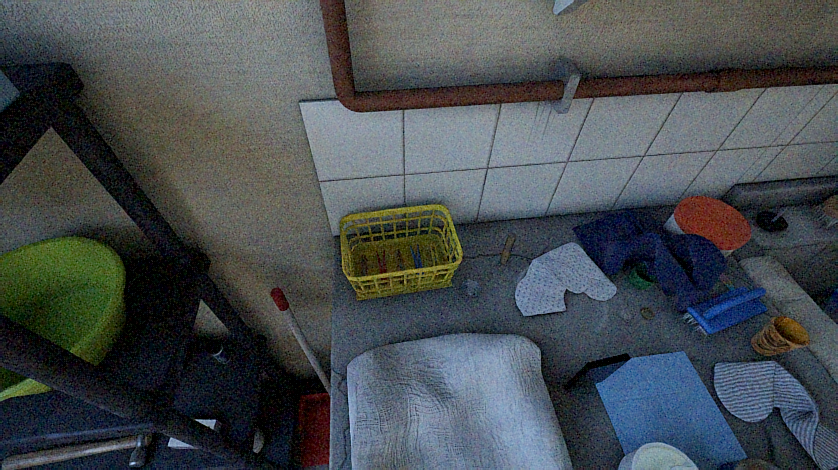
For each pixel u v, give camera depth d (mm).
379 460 455
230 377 940
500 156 638
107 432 521
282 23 444
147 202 573
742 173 751
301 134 566
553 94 510
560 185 713
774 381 552
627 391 554
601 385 560
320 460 1233
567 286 663
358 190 660
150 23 426
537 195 728
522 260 711
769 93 602
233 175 610
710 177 749
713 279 605
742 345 601
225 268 798
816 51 560
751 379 554
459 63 509
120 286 556
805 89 605
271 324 1015
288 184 639
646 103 589
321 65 488
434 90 495
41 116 387
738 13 500
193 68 471
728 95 596
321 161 600
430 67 509
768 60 563
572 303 652
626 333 615
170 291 666
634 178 724
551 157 654
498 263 707
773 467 459
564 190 726
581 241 738
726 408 537
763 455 500
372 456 452
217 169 596
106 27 423
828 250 789
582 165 679
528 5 462
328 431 1290
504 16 468
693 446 507
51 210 619
